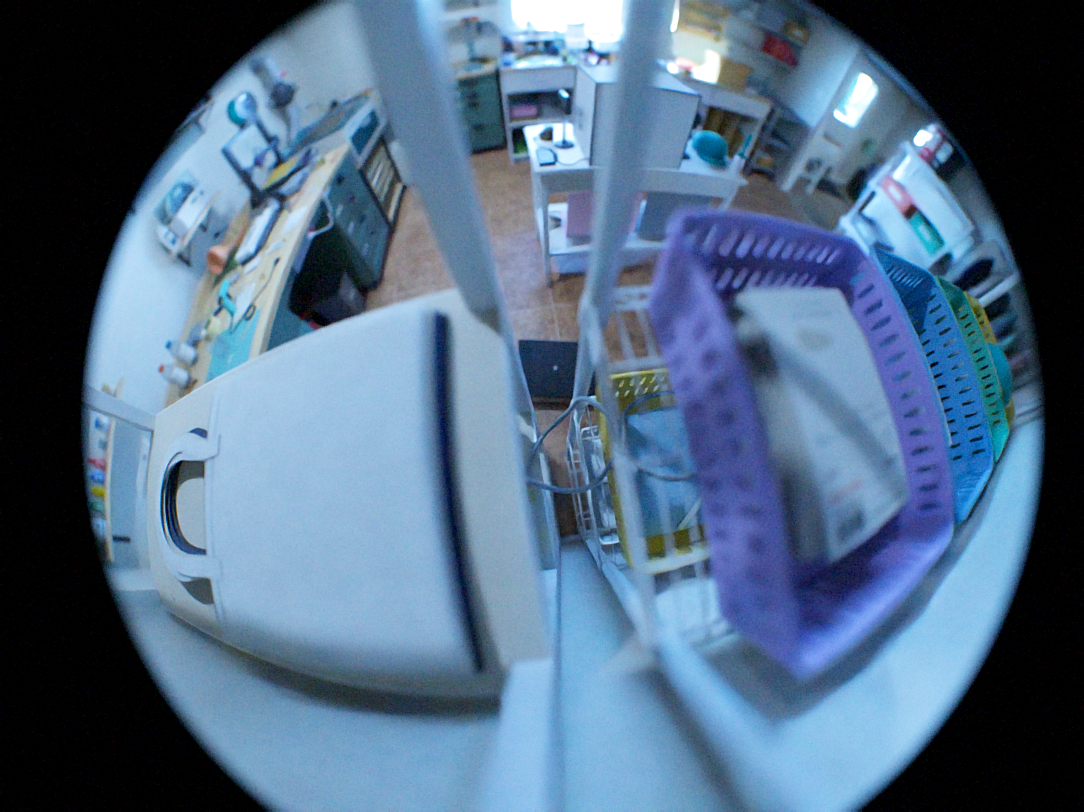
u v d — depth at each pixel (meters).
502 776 0.080
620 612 0.400
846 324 0.200
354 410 0.231
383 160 1.505
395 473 0.218
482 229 0.204
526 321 1.632
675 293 0.214
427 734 0.152
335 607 0.183
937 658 0.056
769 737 0.070
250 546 0.189
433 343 0.259
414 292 1.687
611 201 0.163
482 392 0.261
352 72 1.033
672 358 0.249
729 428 0.175
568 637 0.344
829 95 0.948
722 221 0.194
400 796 0.079
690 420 0.236
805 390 0.181
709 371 0.188
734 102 1.403
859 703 0.079
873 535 0.224
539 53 1.333
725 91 1.317
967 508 0.127
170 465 0.203
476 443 0.250
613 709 0.182
